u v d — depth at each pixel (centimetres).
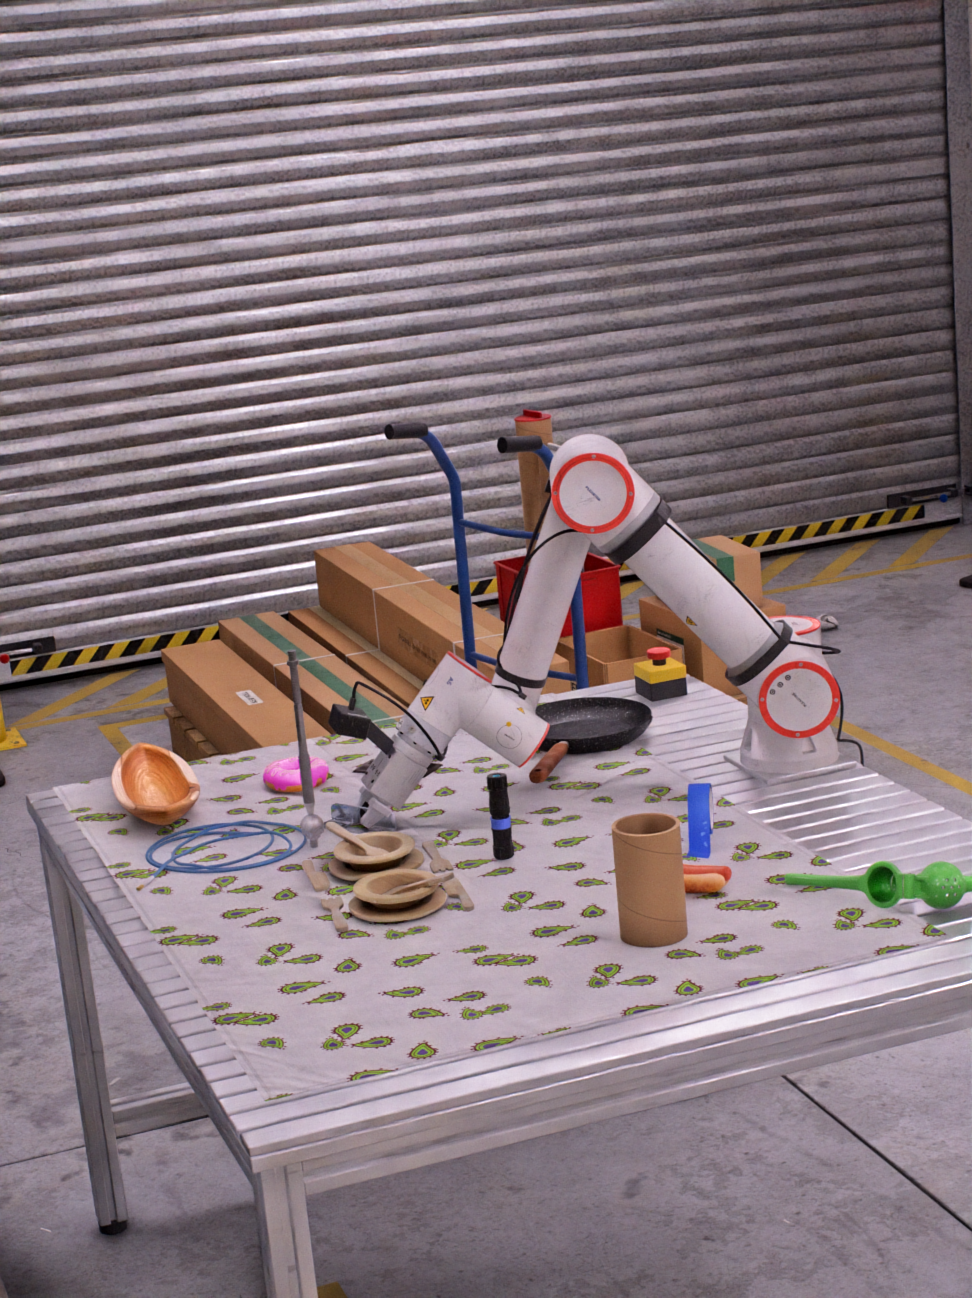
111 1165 395.2
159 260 735.3
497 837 330.5
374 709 578.9
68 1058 469.9
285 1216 257.7
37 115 712.7
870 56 804.6
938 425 846.2
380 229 758.0
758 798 347.7
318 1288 375.1
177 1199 408.4
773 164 800.9
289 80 738.1
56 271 725.0
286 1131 255.4
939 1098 419.8
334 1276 378.4
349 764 380.9
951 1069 430.6
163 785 373.2
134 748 381.2
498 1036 274.1
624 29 771.8
